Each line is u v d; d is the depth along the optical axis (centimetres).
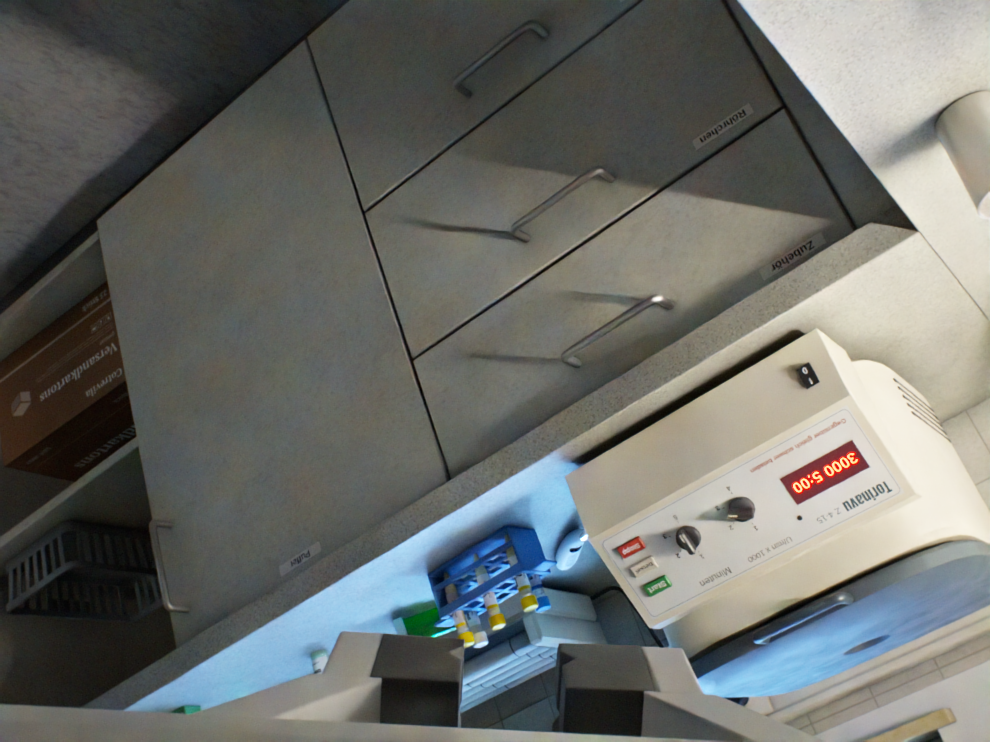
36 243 206.2
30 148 186.6
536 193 140.0
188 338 170.3
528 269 137.9
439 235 147.2
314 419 151.9
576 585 175.2
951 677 156.3
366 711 11.5
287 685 11.3
